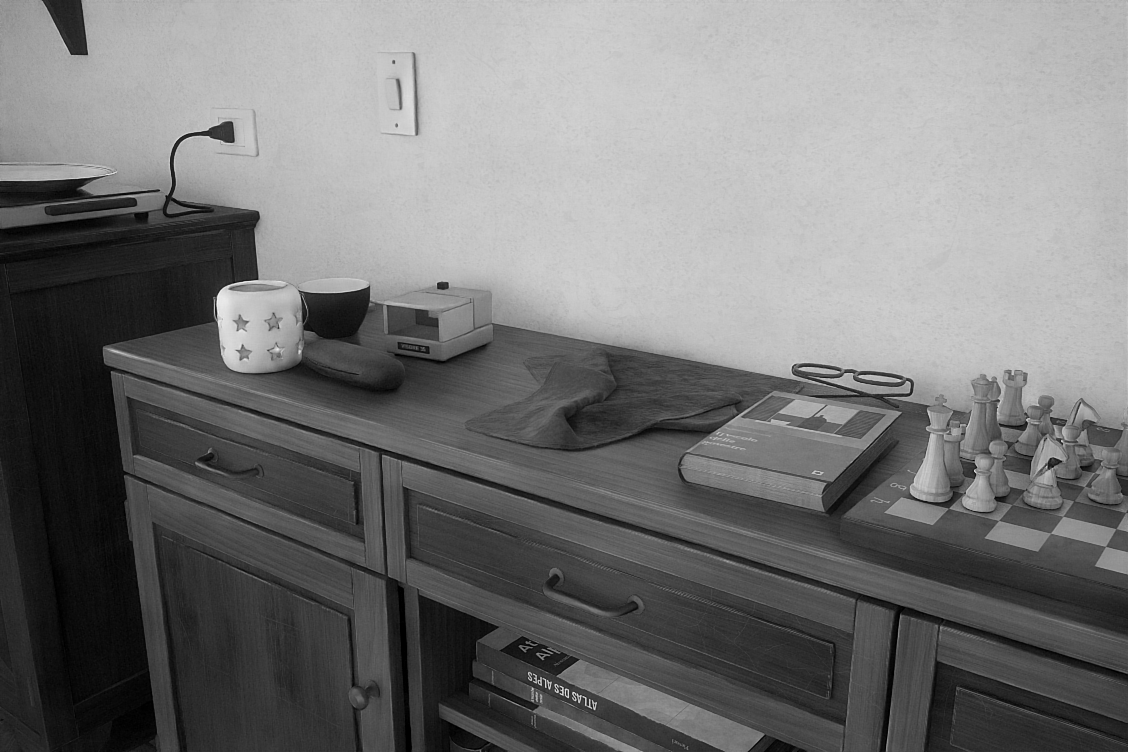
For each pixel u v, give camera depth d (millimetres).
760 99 1217
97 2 1960
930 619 786
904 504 855
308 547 1240
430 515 1095
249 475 1250
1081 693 726
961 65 1078
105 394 1672
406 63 1523
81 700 1731
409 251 1619
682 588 923
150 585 1483
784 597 853
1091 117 1018
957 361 1151
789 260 1242
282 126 1729
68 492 1651
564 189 1415
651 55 1289
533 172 1440
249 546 1308
